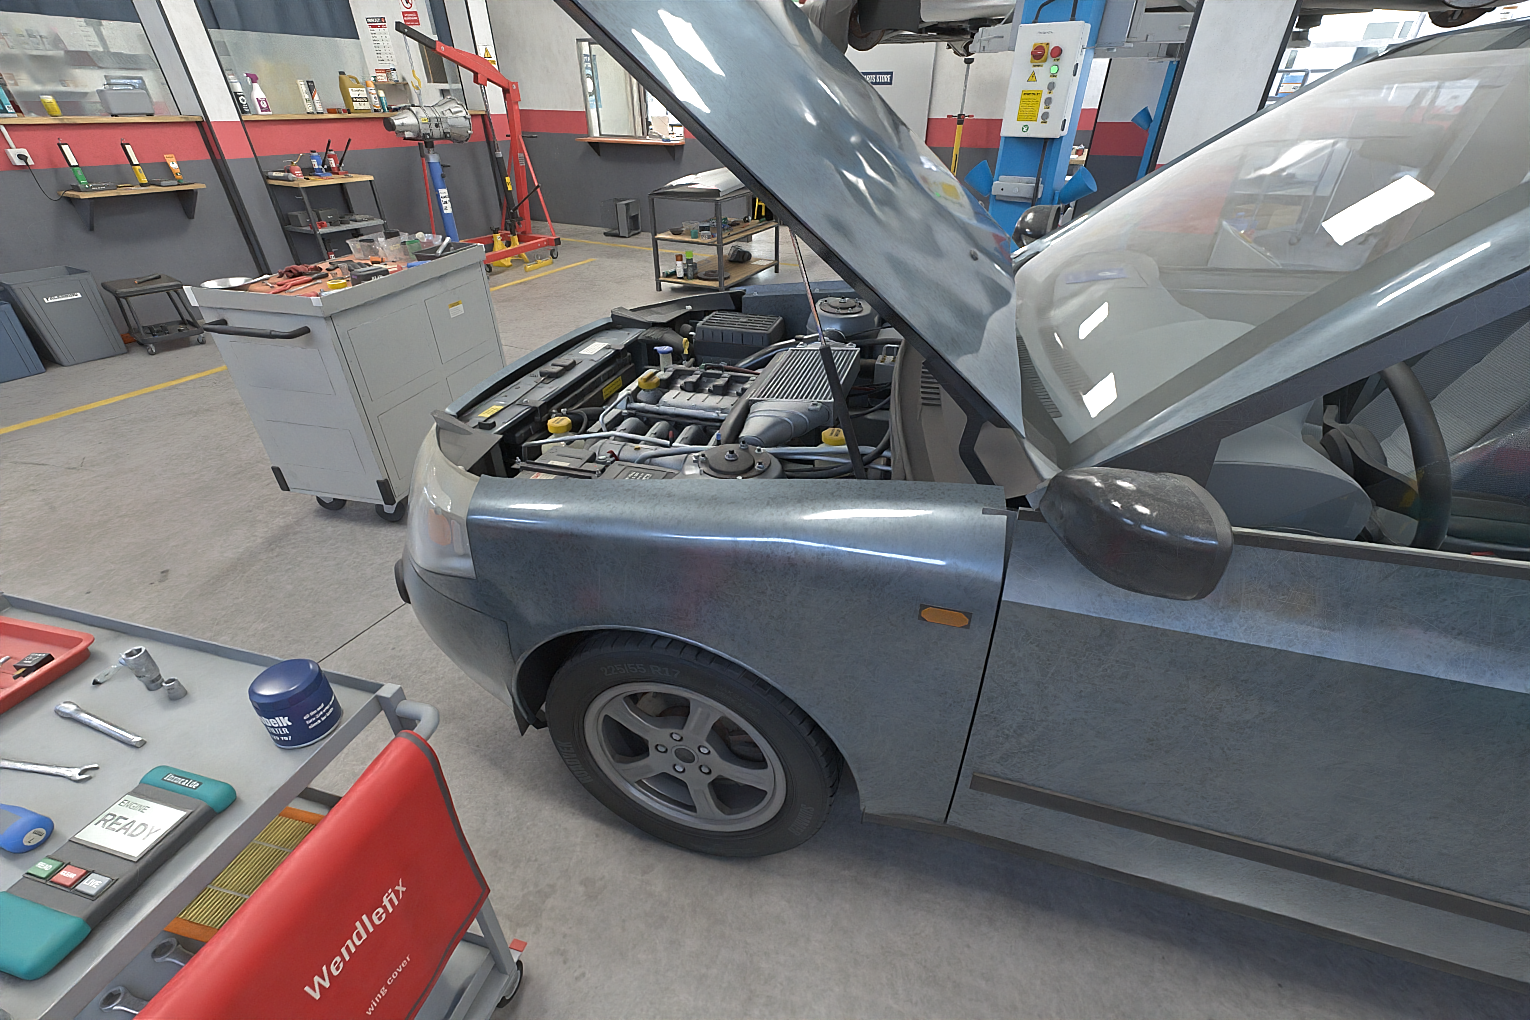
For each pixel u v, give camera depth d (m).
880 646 1.077
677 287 6.186
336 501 2.892
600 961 1.417
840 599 1.060
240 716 0.885
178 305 5.092
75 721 0.881
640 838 1.644
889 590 1.034
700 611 1.141
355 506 2.942
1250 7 2.326
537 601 1.253
